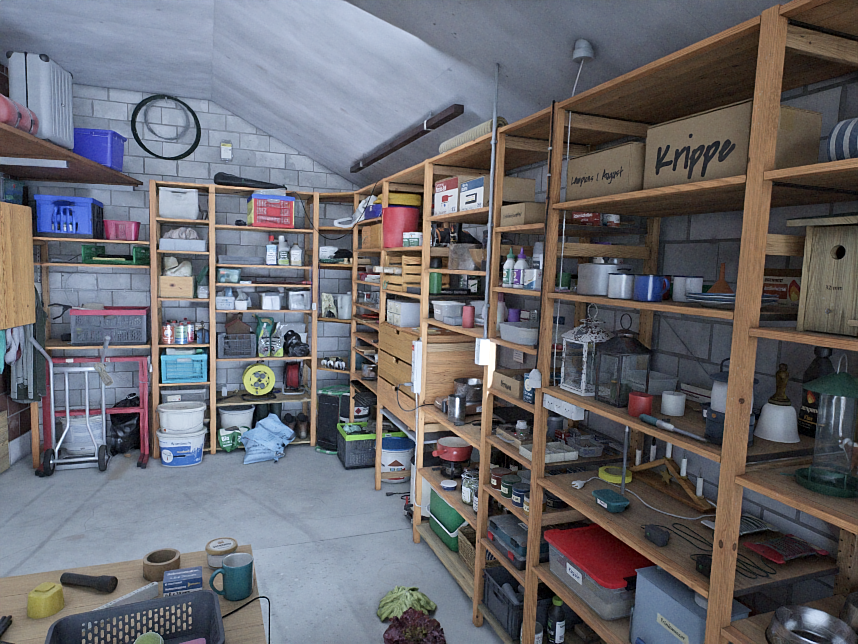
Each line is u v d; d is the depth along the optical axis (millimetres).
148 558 1637
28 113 3101
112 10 3284
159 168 5027
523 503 2374
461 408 3033
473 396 3219
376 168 4776
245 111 4934
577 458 2313
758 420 1607
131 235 4592
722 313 1399
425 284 3321
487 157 3020
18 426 4621
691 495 1982
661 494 2072
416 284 3849
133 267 4567
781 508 1818
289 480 4409
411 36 2544
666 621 1642
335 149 4791
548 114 2135
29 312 4126
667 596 1639
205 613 1380
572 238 2845
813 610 1396
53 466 4432
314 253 5057
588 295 1998
